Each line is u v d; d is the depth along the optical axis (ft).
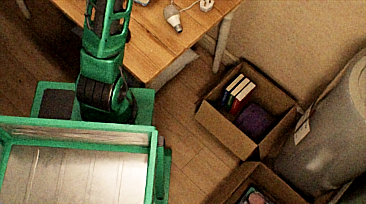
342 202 5.711
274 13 5.552
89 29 3.224
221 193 5.856
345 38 4.906
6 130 3.653
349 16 4.627
